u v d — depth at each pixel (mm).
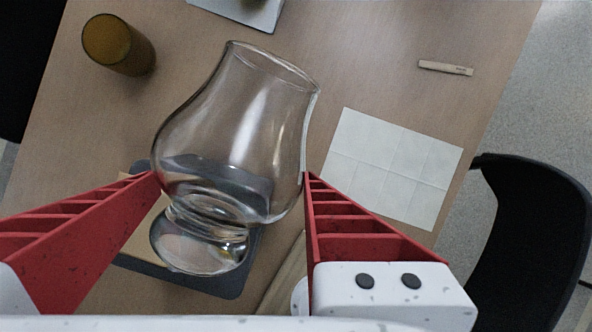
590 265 1242
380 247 76
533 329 448
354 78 464
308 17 457
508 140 1202
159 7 456
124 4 455
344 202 96
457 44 460
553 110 1193
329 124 469
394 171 475
